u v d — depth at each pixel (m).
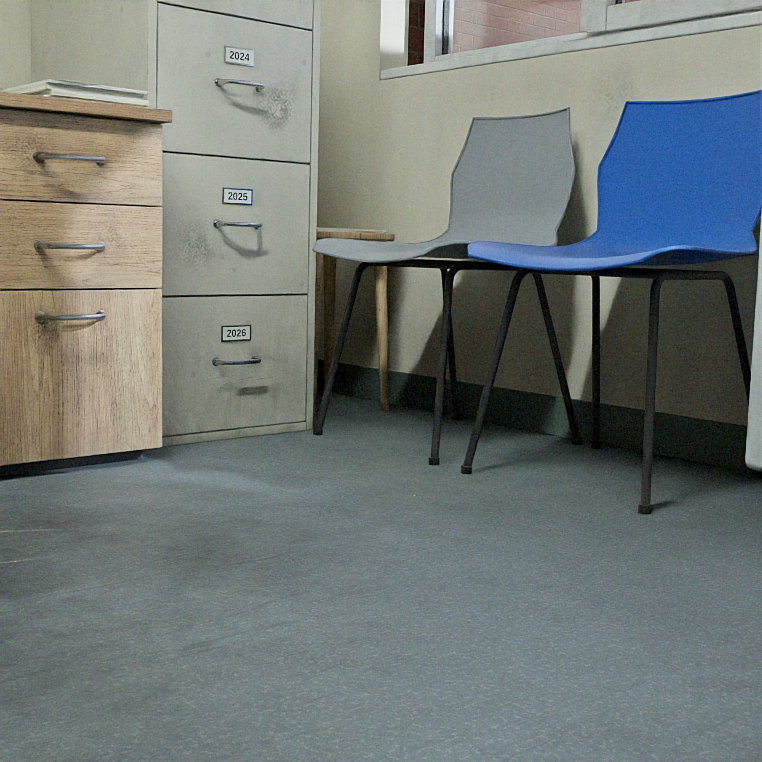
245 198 2.518
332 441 2.572
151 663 1.191
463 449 2.512
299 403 2.692
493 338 2.886
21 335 2.048
